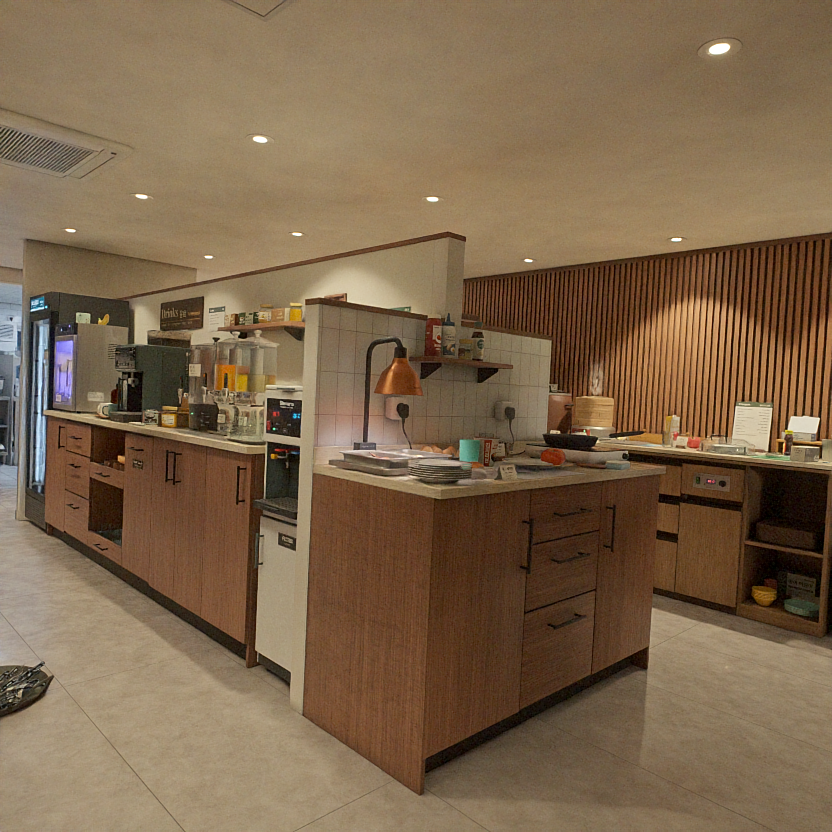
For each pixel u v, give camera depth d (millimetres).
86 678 2454
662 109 2303
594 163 2854
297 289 3397
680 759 2086
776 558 3921
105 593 3439
